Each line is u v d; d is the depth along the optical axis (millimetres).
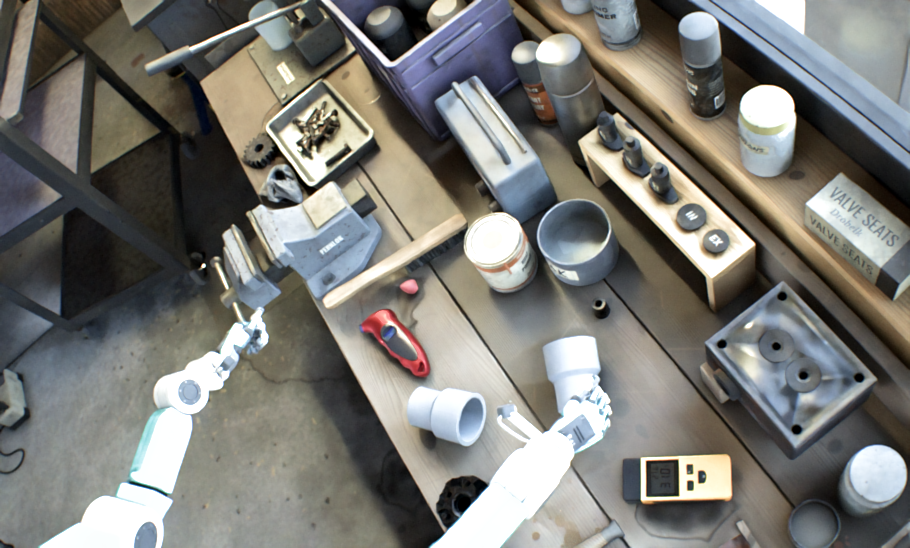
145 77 3320
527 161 1102
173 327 2557
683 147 1078
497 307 1157
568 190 1204
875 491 751
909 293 811
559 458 821
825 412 795
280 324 2392
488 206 1245
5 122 1771
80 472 2431
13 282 3035
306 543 2027
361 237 1281
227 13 1850
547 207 1204
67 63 2353
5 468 2577
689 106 1030
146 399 2461
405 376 1161
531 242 1186
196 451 2294
